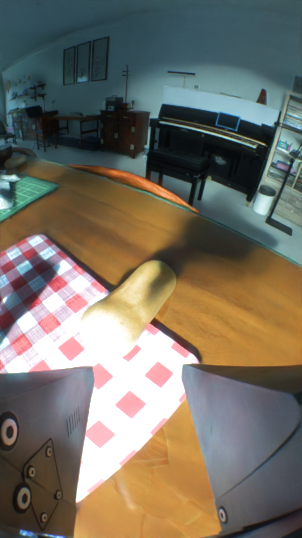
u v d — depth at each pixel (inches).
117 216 15.71
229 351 8.72
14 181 18.84
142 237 14.10
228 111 74.43
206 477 4.65
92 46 92.93
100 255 12.57
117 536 2.60
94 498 3.83
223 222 76.90
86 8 51.49
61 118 131.94
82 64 107.49
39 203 16.66
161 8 54.94
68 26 73.42
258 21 42.98
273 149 72.93
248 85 70.88
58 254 11.91
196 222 15.96
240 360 8.38
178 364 7.94
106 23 74.83
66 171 22.13
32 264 11.15
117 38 82.97
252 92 72.23
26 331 8.22
